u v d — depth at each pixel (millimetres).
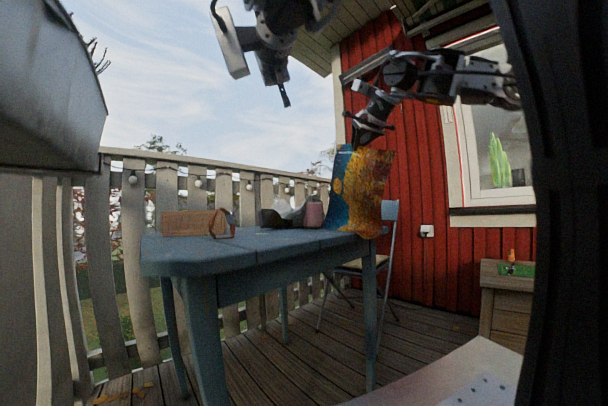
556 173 108
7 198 284
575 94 92
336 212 602
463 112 1200
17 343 296
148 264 204
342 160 536
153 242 374
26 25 112
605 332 87
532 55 115
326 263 472
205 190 953
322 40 1880
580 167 94
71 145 187
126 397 559
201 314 249
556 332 104
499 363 272
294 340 1070
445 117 1233
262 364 867
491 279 697
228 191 1044
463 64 264
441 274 1306
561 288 105
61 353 399
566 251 104
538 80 115
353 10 1509
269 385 736
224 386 260
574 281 98
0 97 101
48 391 361
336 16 156
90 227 595
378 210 454
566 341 98
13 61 106
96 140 280
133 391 591
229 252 256
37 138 131
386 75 360
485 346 325
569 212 102
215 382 251
